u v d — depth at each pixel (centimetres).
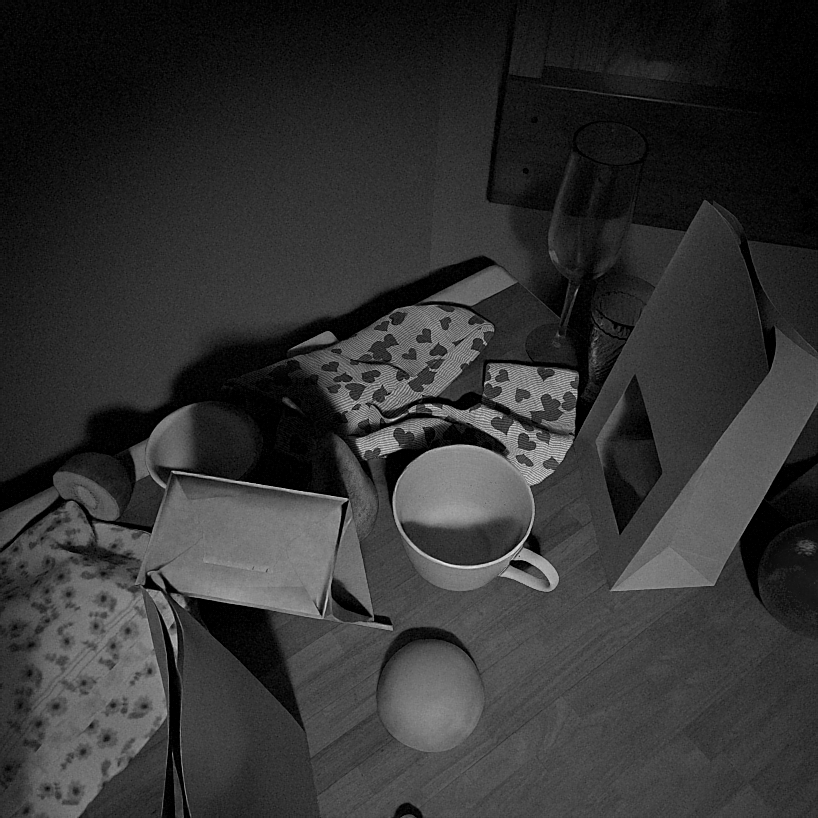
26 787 49.6
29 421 75.3
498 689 54.9
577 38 70.6
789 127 69.8
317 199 78.2
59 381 74.2
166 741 52.5
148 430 86.0
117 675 53.7
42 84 55.8
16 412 73.7
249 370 89.3
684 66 70.6
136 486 63.9
